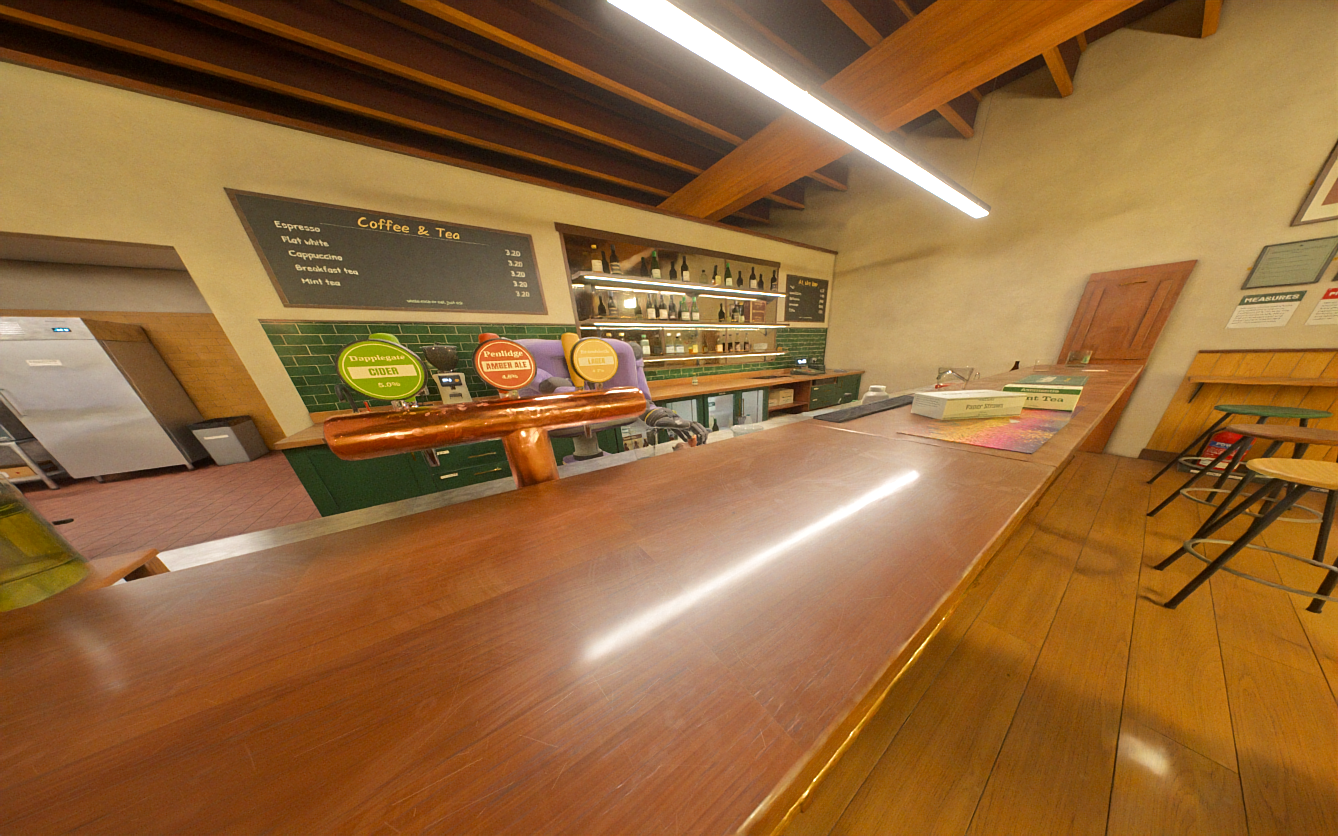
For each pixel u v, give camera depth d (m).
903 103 2.021
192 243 1.561
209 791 0.156
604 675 0.205
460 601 0.273
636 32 2.193
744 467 0.557
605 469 0.574
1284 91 1.949
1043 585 1.385
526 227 2.290
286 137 1.625
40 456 3.269
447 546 0.354
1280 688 0.953
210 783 0.159
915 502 0.411
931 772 0.797
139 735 0.181
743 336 3.752
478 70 2.310
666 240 2.900
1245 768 0.782
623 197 4.183
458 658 0.221
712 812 0.142
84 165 1.364
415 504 0.799
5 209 1.301
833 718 0.176
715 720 0.177
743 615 0.247
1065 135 2.604
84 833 0.143
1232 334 2.284
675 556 0.321
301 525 0.713
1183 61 2.159
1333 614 1.190
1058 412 0.864
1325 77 1.858
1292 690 0.946
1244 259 2.180
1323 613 1.196
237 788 0.157
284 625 0.255
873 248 3.895
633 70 2.344
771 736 0.169
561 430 1.137
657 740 0.169
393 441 0.407
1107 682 0.988
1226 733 0.851
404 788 0.154
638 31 2.187
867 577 0.282
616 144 2.917
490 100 2.375
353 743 0.173
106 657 0.232
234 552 0.618
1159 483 2.282
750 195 3.120
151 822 0.146
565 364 1.190
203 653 0.232
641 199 4.316
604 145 3.363
